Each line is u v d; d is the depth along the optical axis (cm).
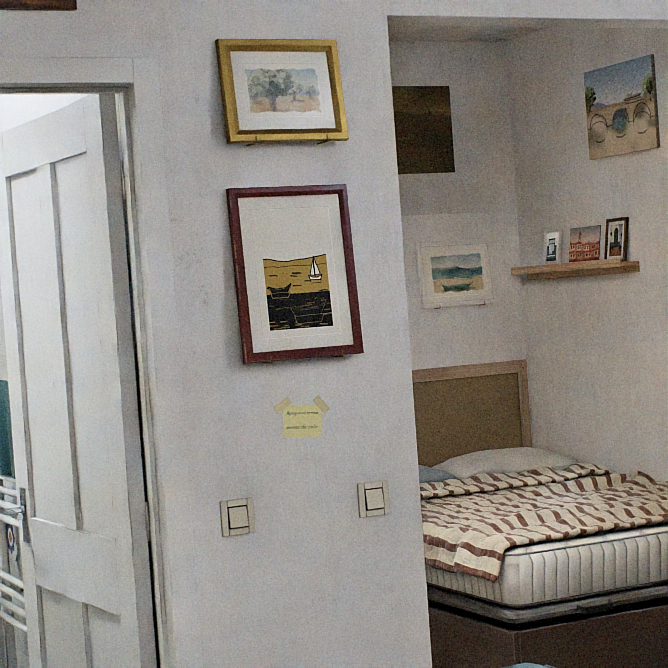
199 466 356.0
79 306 383.8
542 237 764.9
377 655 375.0
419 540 380.2
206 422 356.9
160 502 355.1
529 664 267.3
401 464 378.3
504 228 780.6
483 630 568.5
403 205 756.2
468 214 771.8
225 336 359.1
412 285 757.9
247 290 358.5
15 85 340.7
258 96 360.3
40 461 417.2
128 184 355.4
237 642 359.5
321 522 369.0
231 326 359.8
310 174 368.8
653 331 691.6
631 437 711.8
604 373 726.9
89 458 385.3
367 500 373.0
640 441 705.9
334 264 368.4
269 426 363.6
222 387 358.6
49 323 399.4
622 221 703.9
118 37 348.9
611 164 710.4
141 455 388.6
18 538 506.8
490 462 723.7
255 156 362.8
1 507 502.4
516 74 775.1
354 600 372.5
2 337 506.5
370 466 374.7
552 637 557.6
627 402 712.6
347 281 369.3
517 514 593.9
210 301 357.6
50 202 392.4
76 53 344.7
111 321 362.6
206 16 358.0
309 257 365.8
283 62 364.2
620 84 697.0
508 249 781.5
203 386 356.6
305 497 367.3
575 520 583.4
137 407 362.8
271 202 362.9
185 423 354.7
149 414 356.1
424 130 759.6
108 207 360.1
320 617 368.6
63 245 390.4
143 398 356.8
